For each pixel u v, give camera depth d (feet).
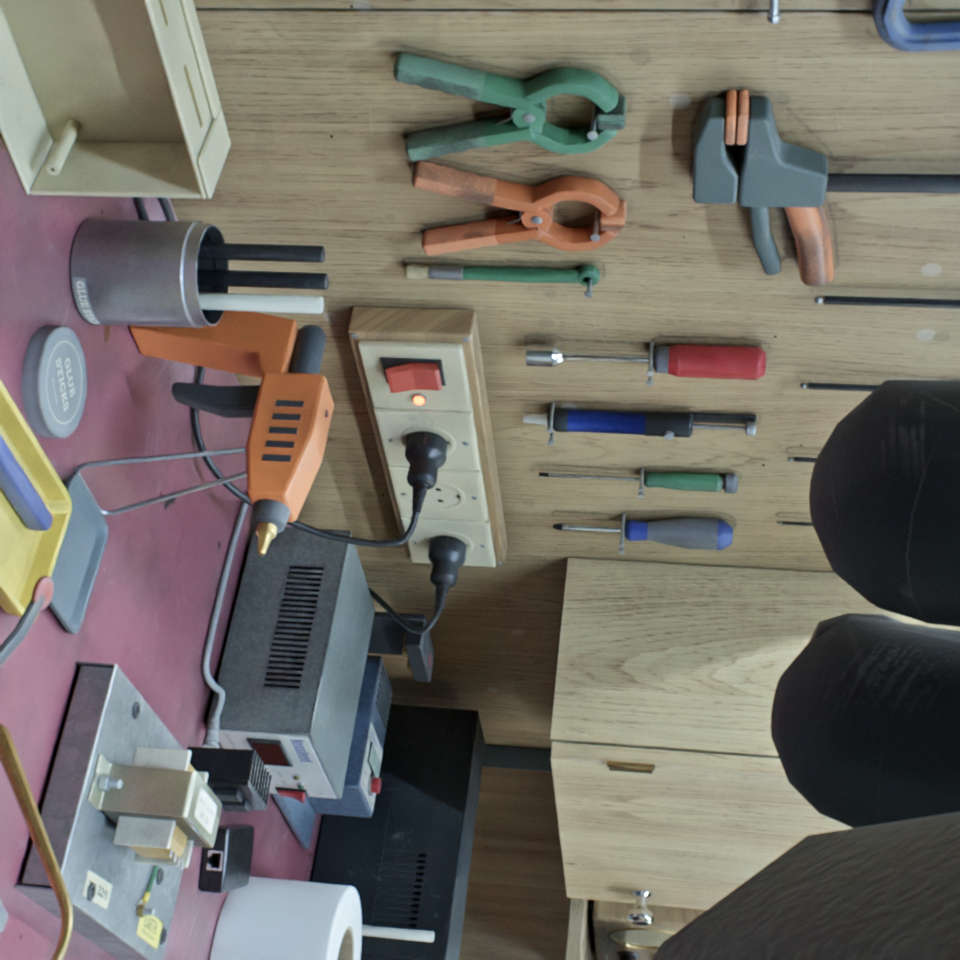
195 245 2.898
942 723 0.301
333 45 3.019
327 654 4.003
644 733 4.333
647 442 4.103
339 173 3.337
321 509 4.640
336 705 4.145
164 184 2.686
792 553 4.520
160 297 2.913
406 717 5.528
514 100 3.004
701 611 4.546
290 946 4.066
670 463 4.179
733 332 3.649
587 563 4.682
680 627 4.521
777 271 3.346
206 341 3.193
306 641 4.193
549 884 7.668
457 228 3.413
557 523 4.537
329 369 3.990
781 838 4.650
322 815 5.364
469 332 3.653
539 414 4.005
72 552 2.987
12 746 1.998
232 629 4.062
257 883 4.277
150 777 2.999
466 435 3.980
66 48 2.620
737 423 3.955
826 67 2.914
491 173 3.278
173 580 3.630
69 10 2.553
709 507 4.353
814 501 0.285
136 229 2.935
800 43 2.871
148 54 2.607
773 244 3.300
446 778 5.374
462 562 4.458
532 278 3.508
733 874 5.005
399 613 4.802
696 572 4.626
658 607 4.568
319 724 3.952
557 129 3.115
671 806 4.527
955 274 3.375
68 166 2.744
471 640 5.311
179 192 2.667
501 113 3.122
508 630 5.206
